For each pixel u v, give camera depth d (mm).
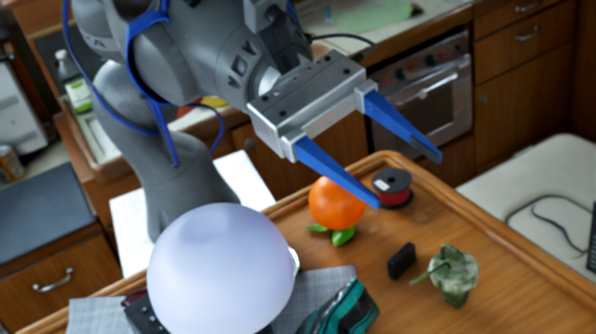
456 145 2302
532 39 2234
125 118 1185
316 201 983
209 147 1804
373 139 2069
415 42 1956
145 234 1440
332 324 803
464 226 992
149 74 601
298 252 1024
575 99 2484
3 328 1849
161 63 579
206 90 612
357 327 840
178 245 679
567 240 1282
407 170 1129
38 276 1720
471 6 2001
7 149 1982
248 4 486
